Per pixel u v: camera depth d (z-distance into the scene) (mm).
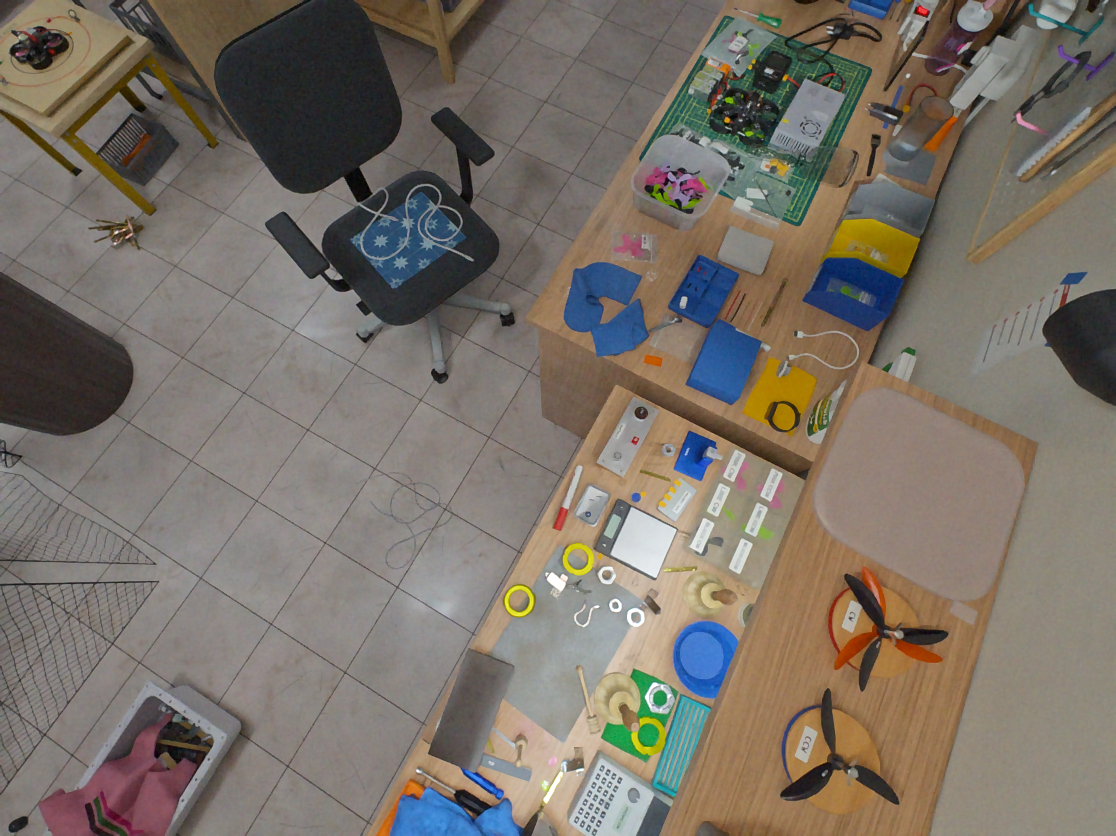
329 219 2123
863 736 478
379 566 1714
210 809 1510
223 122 2275
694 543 912
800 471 1145
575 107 2299
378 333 1969
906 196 1187
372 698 1597
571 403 1548
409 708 1589
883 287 1146
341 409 1878
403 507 1772
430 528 1747
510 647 899
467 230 1562
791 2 1456
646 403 1037
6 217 2127
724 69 1344
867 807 475
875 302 1168
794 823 471
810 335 1143
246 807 1512
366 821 1501
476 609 1674
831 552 542
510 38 2424
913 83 1367
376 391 1898
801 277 1192
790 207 1246
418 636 1650
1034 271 753
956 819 453
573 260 1205
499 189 2167
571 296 1172
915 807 475
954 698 501
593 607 914
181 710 1439
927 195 1260
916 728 494
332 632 1653
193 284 2032
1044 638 461
